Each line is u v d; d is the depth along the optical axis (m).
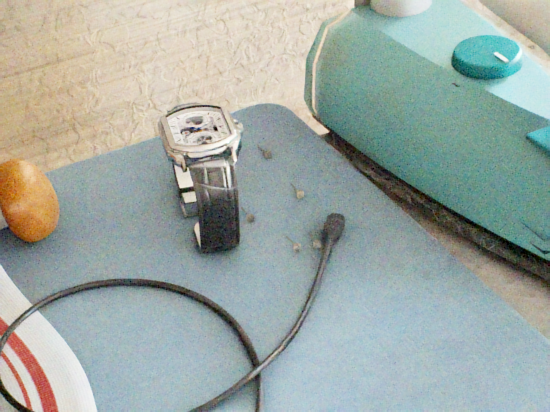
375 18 0.810
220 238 0.723
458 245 0.756
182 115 0.743
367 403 0.636
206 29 0.970
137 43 0.947
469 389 0.640
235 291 0.709
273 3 0.987
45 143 0.952
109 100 0.960
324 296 0.702
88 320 0.696
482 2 0.720
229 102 1.012
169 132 0.723
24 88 0.921
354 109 0.803
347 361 0.661
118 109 0.967
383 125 0.783
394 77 0.774
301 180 0.790
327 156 0.809
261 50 1.002
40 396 0.650
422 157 0.762
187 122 0.739
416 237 0.739
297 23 1.006
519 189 0.713
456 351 0.662
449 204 0.757
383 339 0.672
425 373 0.651
